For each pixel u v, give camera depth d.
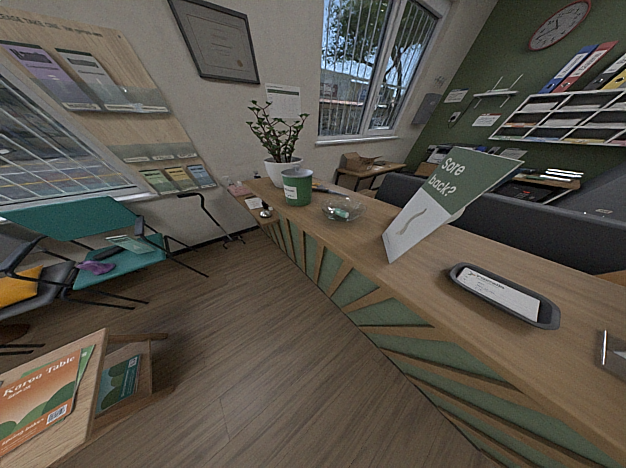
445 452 0.610
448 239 0.308
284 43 0.852
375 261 0.258
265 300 1.126
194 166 1.019
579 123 1.431
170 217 1.207
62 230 0.834
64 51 0.545
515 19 1.391
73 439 0.424
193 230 1.408
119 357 0.753
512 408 0.324
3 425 0.437
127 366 0.716
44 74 0.554
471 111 1.874
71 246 0.994
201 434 0.642
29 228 0.766
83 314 1.037
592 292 0.213
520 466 0.404
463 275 0.221
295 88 1.035
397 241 0.243
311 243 0.713
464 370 0.376
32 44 0.510
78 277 0.794
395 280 0.227
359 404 0.713
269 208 0.975
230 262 1.429
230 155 1.118
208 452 0.607
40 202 0.821
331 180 1.999
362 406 0.708
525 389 0.144
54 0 0.496
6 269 0.609
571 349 0.159
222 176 1.152
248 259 1.461
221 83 0.832
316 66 1.011
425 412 0.694
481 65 1.649
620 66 1.096
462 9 1.277
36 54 0.524
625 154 1.361
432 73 1.610
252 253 1.528
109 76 0.636
